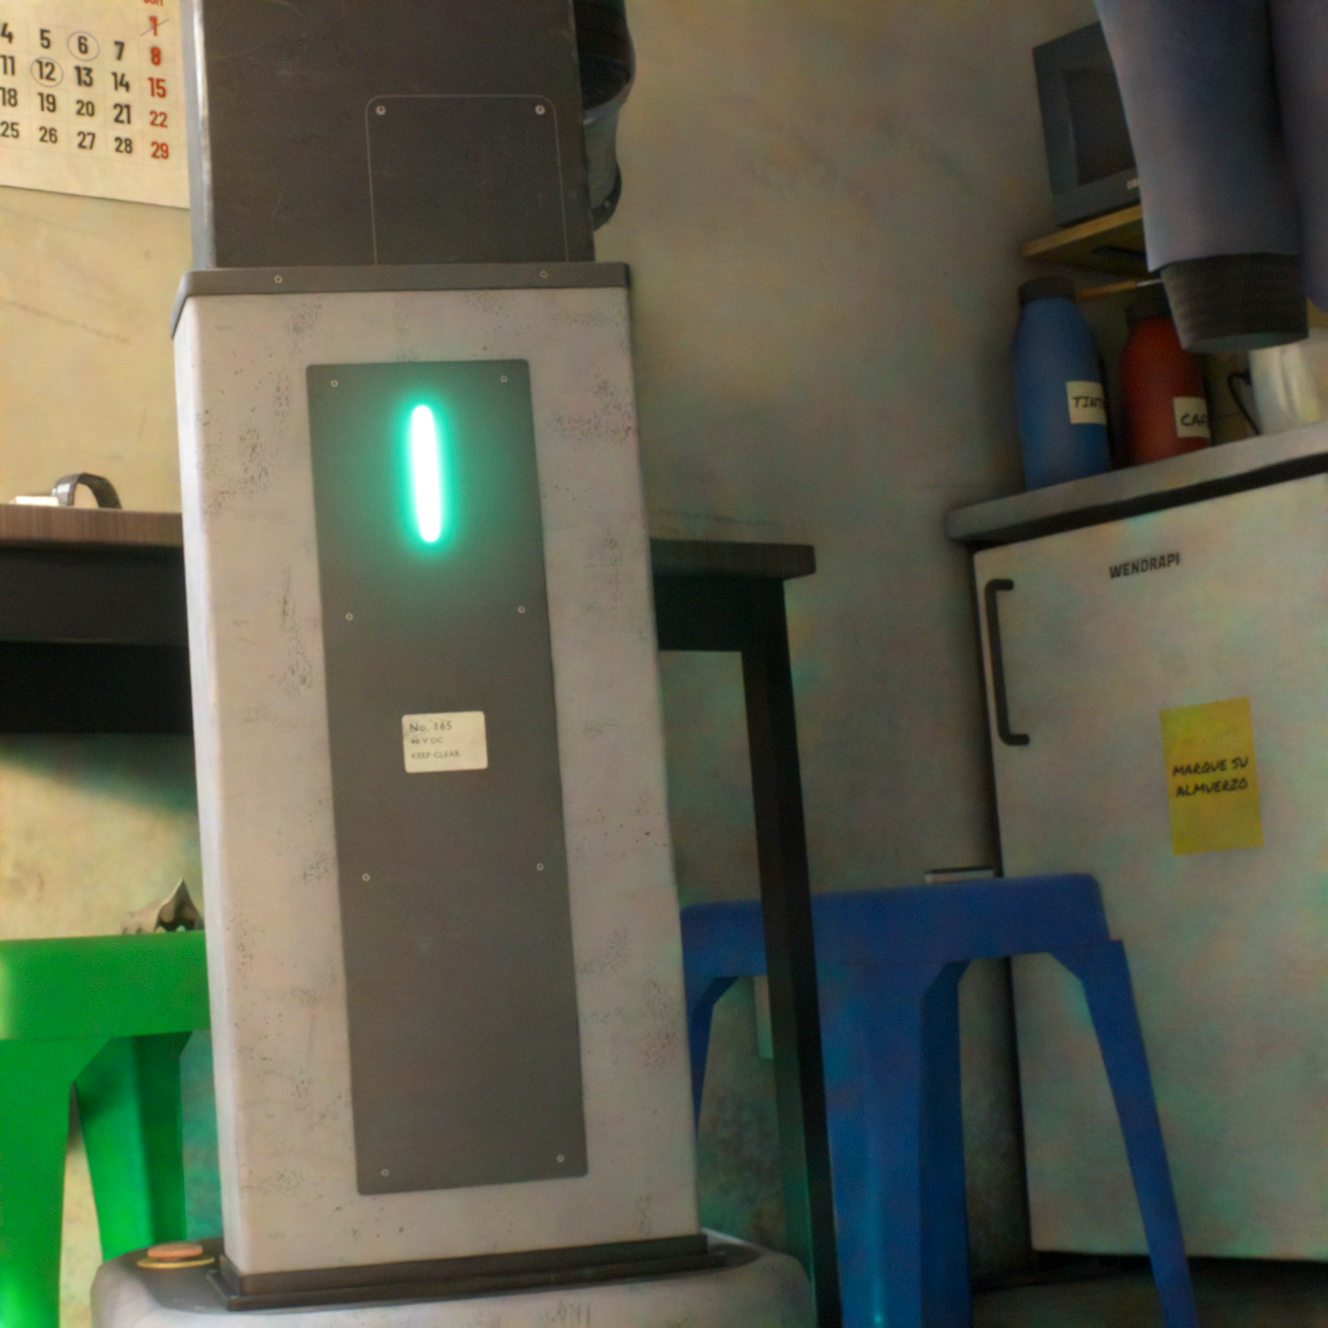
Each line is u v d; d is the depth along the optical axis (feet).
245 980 4.430
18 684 6.997
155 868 7.317
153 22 7.857
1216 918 8.388
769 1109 8.477
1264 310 2.929
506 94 4.874
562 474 4.696
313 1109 4.404
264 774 4.505
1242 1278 8.341
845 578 9.149
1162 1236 7.010
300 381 4.653
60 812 7.178
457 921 4.500
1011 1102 9.161
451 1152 4.419
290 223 4.758
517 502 4.665
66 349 7.476
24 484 7.312
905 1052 6.788
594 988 4.522
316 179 4.782
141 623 5.588
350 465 4.630
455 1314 4.216
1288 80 3.008
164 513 5.562
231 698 4.522
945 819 9.222
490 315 4.733
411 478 4.643
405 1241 4.384
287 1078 4.408
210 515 4.580
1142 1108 7.103
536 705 4.597
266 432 4.625
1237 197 2.924
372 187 4.796
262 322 4.663
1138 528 8.778
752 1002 8.520
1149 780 8.672
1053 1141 8.915
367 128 4.817
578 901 4.548
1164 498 8.818
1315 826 8.075
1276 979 8.160
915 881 9.074
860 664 9.112
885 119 9.760
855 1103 6.727
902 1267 6.591
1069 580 9.031
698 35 9.249
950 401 9.662
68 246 7.546
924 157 9.851
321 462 4.622
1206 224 2.912
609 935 4.544
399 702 4.560
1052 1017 8.966
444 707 4.571
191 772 7.447
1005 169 10.131
